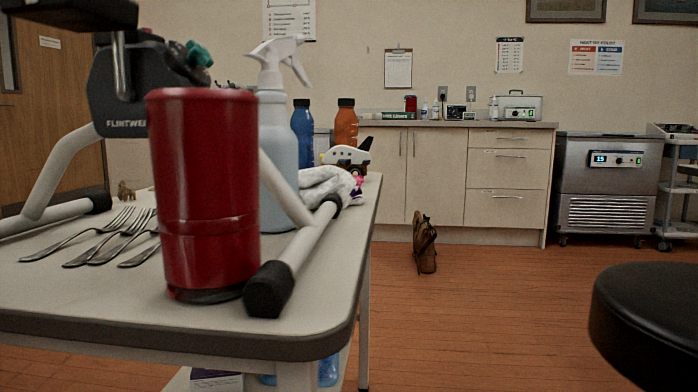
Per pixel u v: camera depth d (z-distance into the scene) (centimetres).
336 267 41.9
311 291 35.9
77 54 318.5
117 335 30.2
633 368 45.0
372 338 161.7
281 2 319.8
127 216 63.2
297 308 32.6
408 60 315.8
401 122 266.5
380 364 144.1
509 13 301.9
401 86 320.2
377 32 316.0
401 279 222.8
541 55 304.8
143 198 78.0
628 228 268.5
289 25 322.6
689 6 284.0
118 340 30.3
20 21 263.9
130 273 39.5
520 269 237.3
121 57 41.7
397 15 311.9
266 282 30.1
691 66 292.7
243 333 29.0
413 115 281.2
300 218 47.0
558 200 274.1
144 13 334.6
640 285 52.9
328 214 55.4
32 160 279.9
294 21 321.5
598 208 268.9
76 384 128.7
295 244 40.2
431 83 318.6
